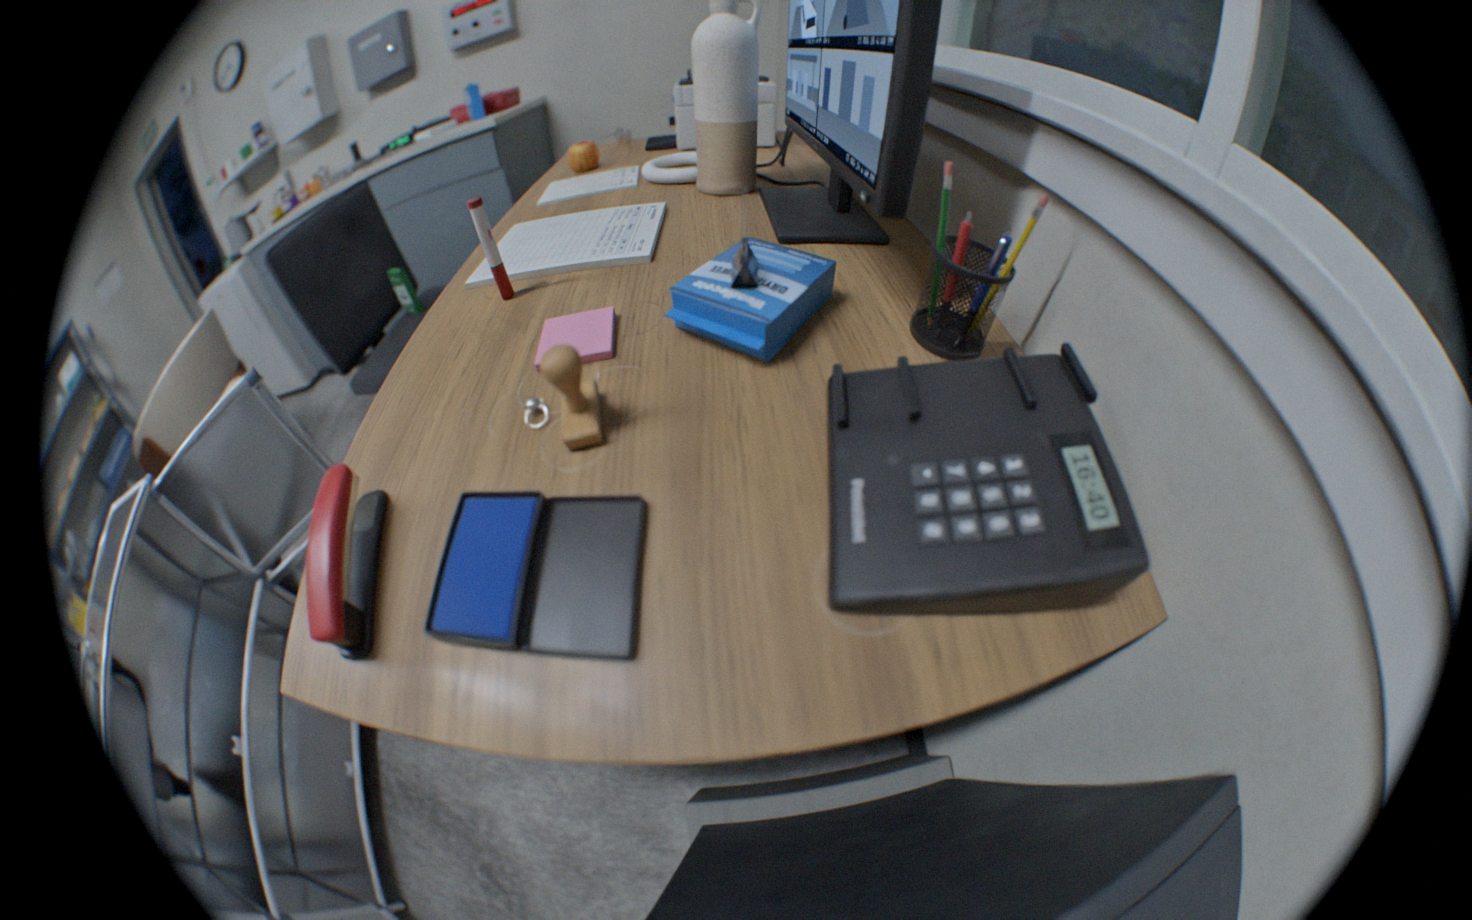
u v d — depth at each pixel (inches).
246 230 32.97
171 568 11.52
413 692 7.47
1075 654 8.42
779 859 12.44
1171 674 8.12
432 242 46.11
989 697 8.03
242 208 35.33
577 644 8.71
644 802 26.74
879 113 11.69
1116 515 7.83
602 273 18.84
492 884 19.35
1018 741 15.91
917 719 7.88
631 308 16.84
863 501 10.24
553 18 38.17
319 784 17.90
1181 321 7.96
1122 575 7.23
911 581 8.68
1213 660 6.58
